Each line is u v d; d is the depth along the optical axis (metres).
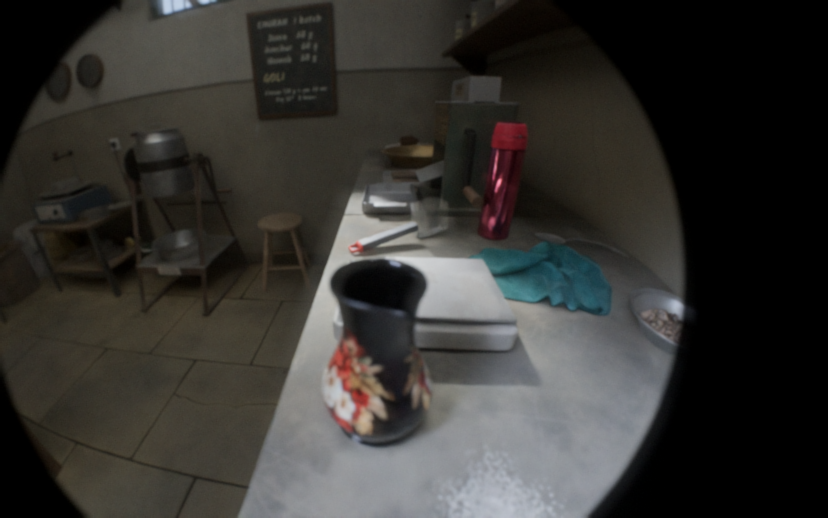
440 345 0.347
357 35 1.581
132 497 0.927
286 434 0.273
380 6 1.490
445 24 1.489
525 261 0.482
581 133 0.704
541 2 0.512
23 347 1.610
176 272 1.834
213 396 1.327
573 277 0.452
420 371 0.238
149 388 1.368
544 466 0.227
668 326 0.328
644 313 0.352
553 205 0.805
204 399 1.313
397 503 0.216
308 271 2.289
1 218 2.135
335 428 0.276
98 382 1.395
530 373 0.315
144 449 1.096
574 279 0.448
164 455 1.078
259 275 2.273
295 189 2.087
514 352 0.345
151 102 1.904
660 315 0.350
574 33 0.650
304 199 2.114
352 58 1.645
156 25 1.648
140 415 1.235
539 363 0.326
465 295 0.374
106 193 2.150
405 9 1.481
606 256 0.536
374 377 0.220
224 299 2.010
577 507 0.191
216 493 0.960
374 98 1.738
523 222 0.698
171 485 0.977
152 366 1.494
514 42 1.007
